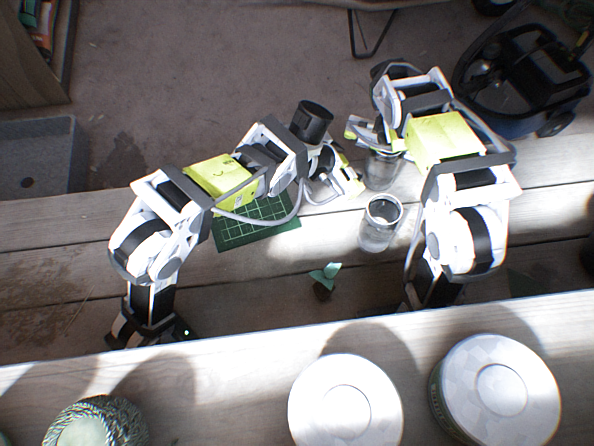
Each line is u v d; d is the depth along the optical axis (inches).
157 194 19.78
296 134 25.48
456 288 24.09
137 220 20.70
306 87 89.01
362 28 96.43
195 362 17.14
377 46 90.08
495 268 20.34
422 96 22.20
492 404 13.87
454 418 13.82
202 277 34.07
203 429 16.06
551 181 37.22
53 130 81.54
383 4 82.46
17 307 33.41
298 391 14.22
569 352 16.99
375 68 26.19
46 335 32.29
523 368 14.42
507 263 33.98
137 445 13.75
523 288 25.88
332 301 32.93
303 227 35.83
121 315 26.03
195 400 16.51
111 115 86.87
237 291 33.47
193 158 81.69
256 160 23.24
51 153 80.96
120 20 99.47
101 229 36.17
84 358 17.32
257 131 24.68
